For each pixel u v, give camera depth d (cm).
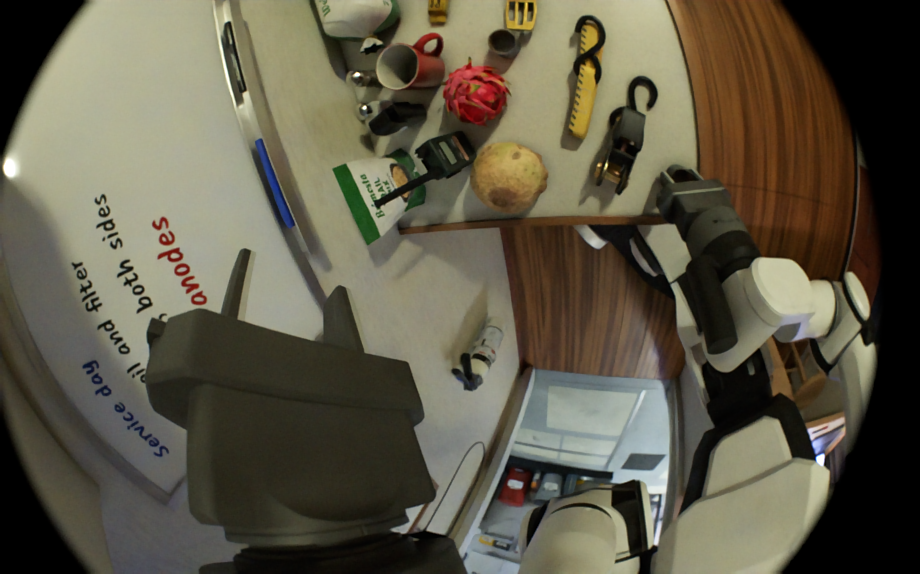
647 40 20.4
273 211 35.2
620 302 119.7
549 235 121.0
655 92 24.4
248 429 5.7
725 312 15.0
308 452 6.5
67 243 10.0
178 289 24.2
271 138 29.2
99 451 10.4
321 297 43.6
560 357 158.1
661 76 22.8
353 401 8.9
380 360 11.3
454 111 36.5
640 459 176.1
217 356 6.2
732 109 45.5
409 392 11.1
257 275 34.2
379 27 32.6
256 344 7.5
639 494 15.1
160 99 17.1
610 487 17.8
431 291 76.0
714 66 40.3
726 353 16.4
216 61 22.0
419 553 5.6
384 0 27.8
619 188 32.7
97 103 8.7
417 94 43.0
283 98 34.6
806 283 8.3
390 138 50.8
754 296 12.2
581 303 131.6
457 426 94.2
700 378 33.3
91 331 13.3
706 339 16.2
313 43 36.3
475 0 28.0
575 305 134.0
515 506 231.1
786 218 46.9
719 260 17.5
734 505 10.2
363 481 7.0
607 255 111.4
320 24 36.1
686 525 14.5
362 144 51.4
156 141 18.6
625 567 14.8
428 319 75.1
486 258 110.4
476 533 236.1
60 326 9.1
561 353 156.0
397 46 31.3
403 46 31.5
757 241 63.2
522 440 236.4
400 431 9.5
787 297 9.3
